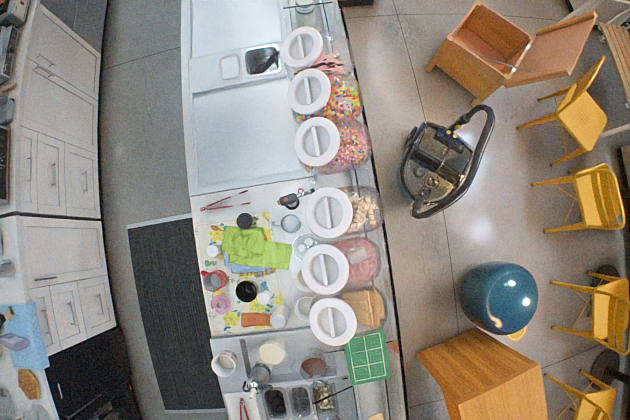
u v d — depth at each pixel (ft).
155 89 7.338
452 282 7.031
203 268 4.361
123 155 7.235
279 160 4.503
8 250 4.104
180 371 6.899
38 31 4.662
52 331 4.586
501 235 7.094
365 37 7.404
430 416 6.823
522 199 7.146
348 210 2.493
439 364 5.994
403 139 7.236
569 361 6.871
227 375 3.945
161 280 7.033
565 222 7.107
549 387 6.831
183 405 6.837
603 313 5.530
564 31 4.888
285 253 4.368
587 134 5.777
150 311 6.990
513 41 6.196
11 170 4.189
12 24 4.200
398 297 7.016
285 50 2.746
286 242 4.384
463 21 6.052
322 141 2.652
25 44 4.345
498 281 5.449
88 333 5.579
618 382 6.794
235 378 4.174
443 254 7.072
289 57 2.727
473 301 5.703
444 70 6.889
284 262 4.360
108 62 7.406
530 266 7.043
